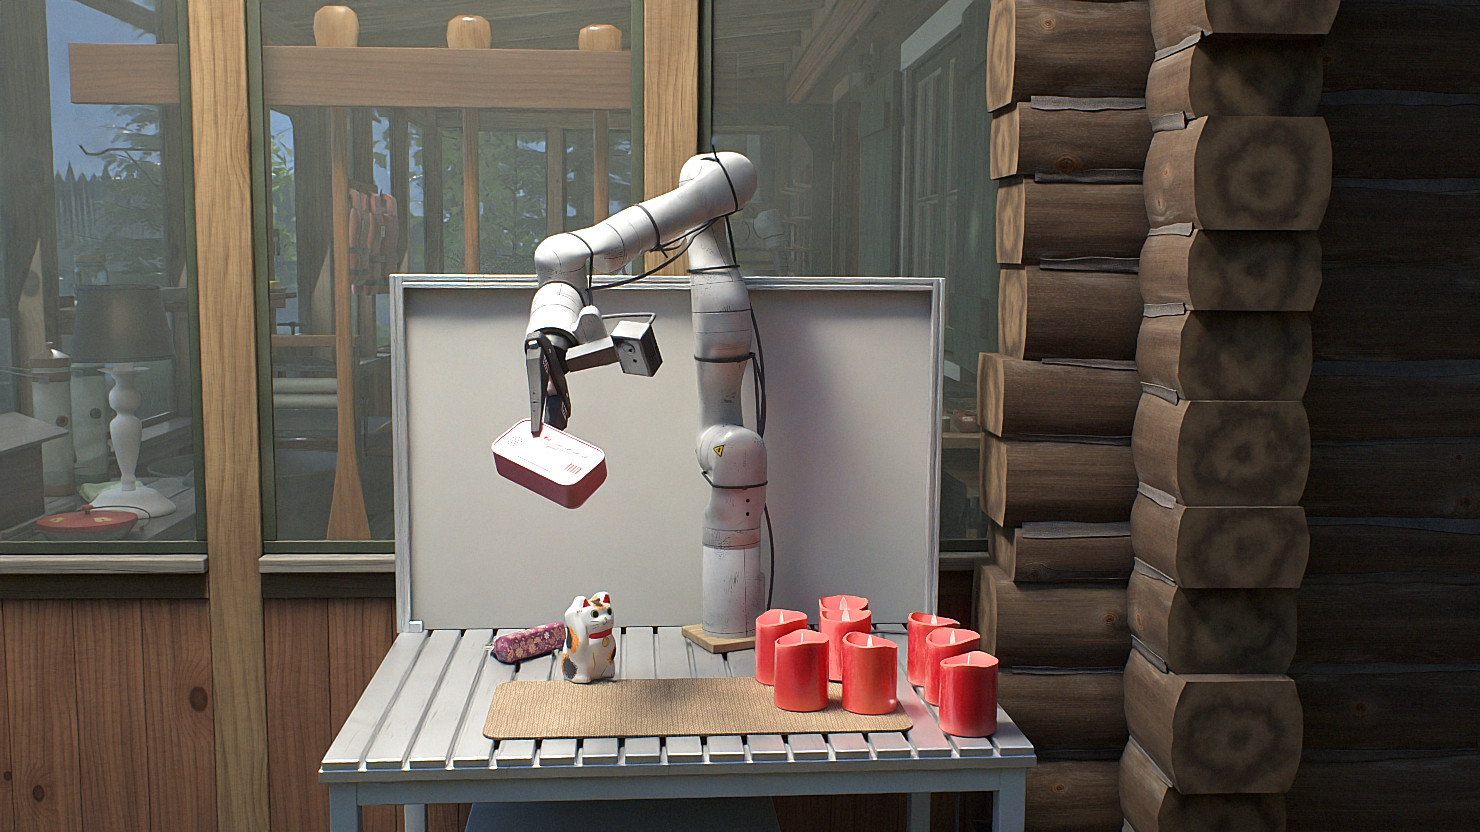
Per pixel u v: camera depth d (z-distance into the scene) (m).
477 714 1.875
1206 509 2.046
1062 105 2.183
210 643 2.408
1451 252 2.235
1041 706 2.284
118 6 4.947
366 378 6.956
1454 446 2.277
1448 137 2.209
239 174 2.318
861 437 2.317
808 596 2.340
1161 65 2.127
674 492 2.302
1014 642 2.271
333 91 2.397
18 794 2.421
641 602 2.319
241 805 2.438
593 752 1.735
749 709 1.892
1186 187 2.013
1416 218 2.221
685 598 2.324
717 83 2.427
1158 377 2.140
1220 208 1.989
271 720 2.428
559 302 1.883
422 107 2.409
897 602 2.354
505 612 2.302
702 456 2.203
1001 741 1.785
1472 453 2.276
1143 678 2.208
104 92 2.379
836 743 1.773
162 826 2.440
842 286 2.266
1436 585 2.304
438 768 1.711
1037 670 2.288
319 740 2.436
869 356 2.303
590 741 1.774
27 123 3.262
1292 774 2.084
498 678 2.034
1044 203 2.193
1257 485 2.058
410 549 2.278
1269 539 2.056
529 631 2.132
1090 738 2.298
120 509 2.802
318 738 2.436
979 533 3.105
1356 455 2.267
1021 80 2.172
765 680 1.999
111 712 2.413
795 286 2.260
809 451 2.312
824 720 1.849
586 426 2.278
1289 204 1.993
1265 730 2.074
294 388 4.269
